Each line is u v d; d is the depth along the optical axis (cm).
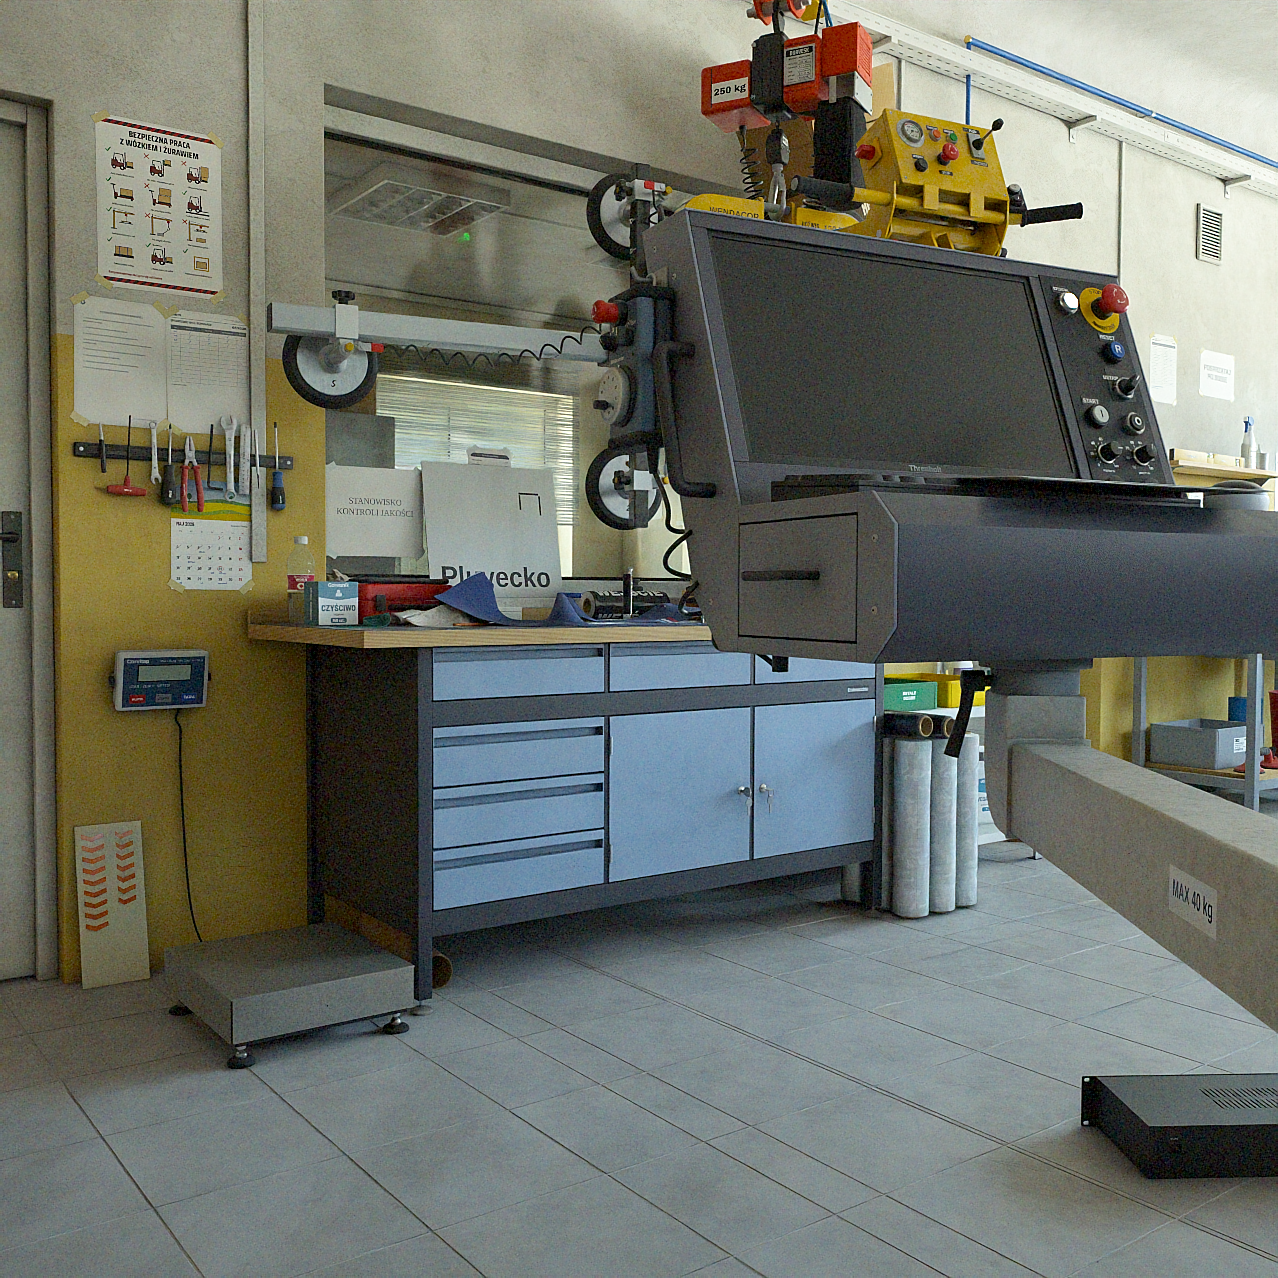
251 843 322.3
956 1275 171.2
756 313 134.2
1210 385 584.0
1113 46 521.7
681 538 132.2
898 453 136.6
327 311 287.5
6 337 293.2
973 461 141.1
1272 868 68.4
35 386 294.3
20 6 284.6
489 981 300.1
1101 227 530.0
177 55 305.3
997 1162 205.4
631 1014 276.9
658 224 139.2
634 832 309.1
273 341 321.5
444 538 366.0
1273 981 68.0
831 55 313.5
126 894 301.0
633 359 134.6
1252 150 599.4
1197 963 78.3
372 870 296.3
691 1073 243.0
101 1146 210.0
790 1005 283.4
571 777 297.6
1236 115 585.6
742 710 328.7
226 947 278.1
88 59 293.4
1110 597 113.4
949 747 129.5
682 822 318.0
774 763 336.0
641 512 318.1
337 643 272.5
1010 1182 198.4
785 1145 211.3
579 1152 208.4
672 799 315.9
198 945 279.6
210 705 315.0
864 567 106.3
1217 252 581.4
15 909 298.2
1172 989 296.1
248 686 320.6
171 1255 175.6
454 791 279.2
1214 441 587.8
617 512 336.8
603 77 378.8
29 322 293.3
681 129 396.9
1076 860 103.1
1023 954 324.3
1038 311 153.0
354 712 302.9
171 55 304.4
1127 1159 206.6
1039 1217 187.3
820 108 316.0
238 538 317.8
